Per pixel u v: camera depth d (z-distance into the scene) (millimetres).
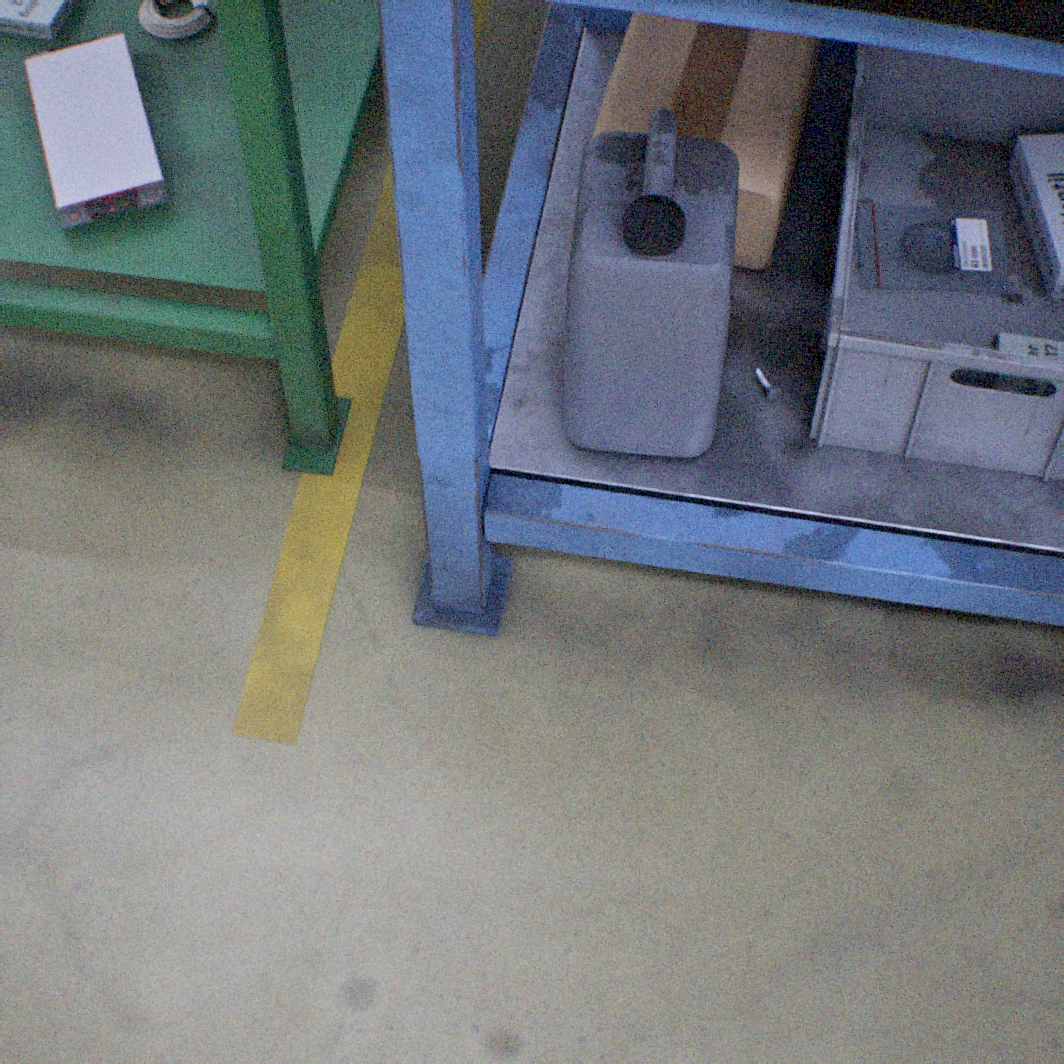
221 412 1985
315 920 1715
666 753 1796
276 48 1487
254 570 1893
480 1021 1668
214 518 1922
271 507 1929
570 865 1741
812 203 1877
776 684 1831
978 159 1903
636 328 1569
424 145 1300
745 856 1745
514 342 1795
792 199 1880
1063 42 1082
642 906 1721
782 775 1784
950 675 1834
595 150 1633
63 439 1970
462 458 1626
